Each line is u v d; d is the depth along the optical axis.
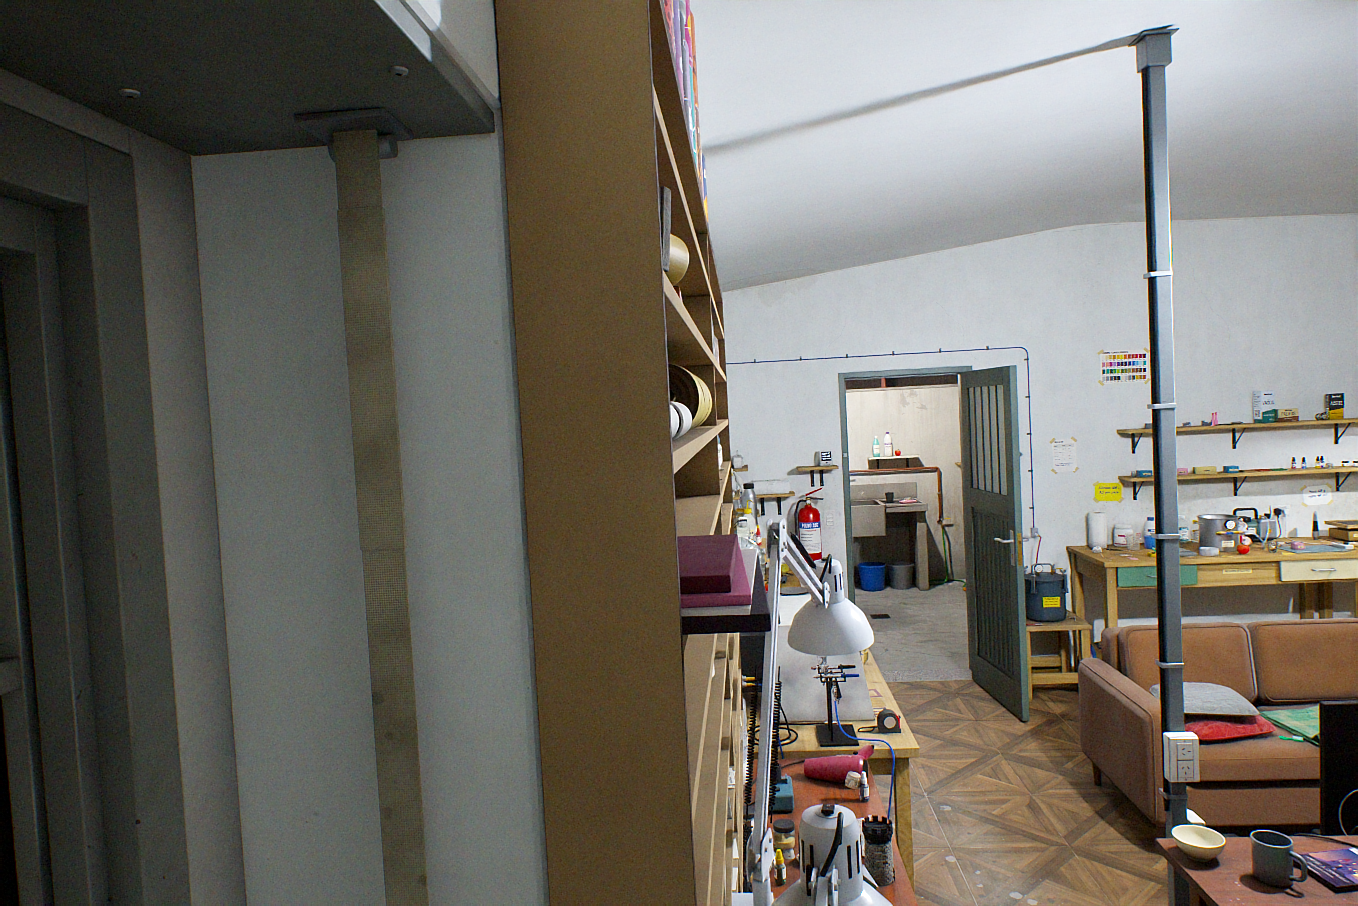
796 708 2.901
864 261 5.476
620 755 0.461
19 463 0.386
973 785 4.157
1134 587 5.045
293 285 0.468
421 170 0.460
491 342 0.462
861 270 5.641
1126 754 3.592
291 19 0.318
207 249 0.470
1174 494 2.317
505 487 0.465
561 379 0.454
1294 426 5.496
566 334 0.453
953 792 4.094
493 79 0.442
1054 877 3.331
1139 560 5.032
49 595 0.388
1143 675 3.845
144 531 0.415
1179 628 2.331
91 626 0.400
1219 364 5.511
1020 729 4.820
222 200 0.468
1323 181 4.586
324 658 0.476
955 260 5.597
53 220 0.391
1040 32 2.134
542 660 0.461
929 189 3.704
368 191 0.429
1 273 0.383
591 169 0.448
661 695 0.458
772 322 5.697
